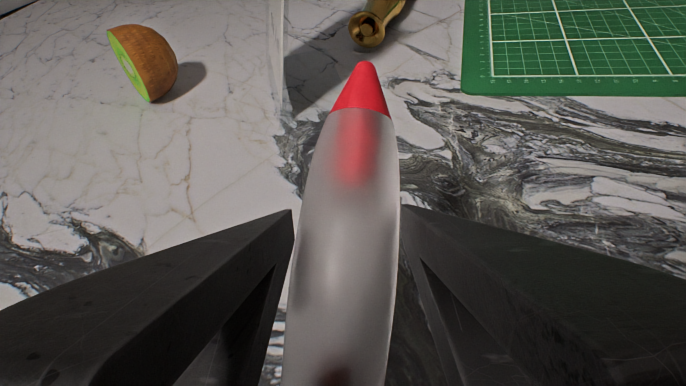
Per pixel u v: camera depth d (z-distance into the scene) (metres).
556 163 0.207
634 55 0.263
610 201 0.185
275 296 0.093
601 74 0.253
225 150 0.256
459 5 0.365
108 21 0.471
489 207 0.193
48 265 0.206
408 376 0.143
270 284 0.089
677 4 0.304
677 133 0.210
